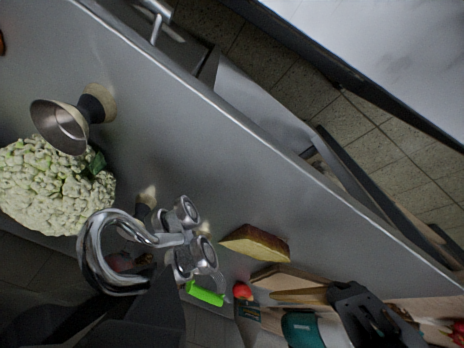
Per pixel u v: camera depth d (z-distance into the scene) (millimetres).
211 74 358
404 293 375
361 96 621
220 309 707
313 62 616
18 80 215
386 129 876
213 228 358
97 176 245
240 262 444
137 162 271
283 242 330
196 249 120
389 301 456
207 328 658
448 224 1194
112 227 463
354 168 663
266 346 745
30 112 154
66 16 159
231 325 712
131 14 376
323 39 214
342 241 298
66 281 528
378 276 350
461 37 190
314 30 211
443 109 236
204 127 206
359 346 207
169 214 144
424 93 229
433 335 556
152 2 285
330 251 326
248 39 751
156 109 203
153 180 293
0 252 492
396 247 279
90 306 60
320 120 912
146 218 389
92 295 62
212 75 357
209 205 307
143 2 289
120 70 181
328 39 213
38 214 207
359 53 216
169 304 57
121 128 232
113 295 64
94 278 59
